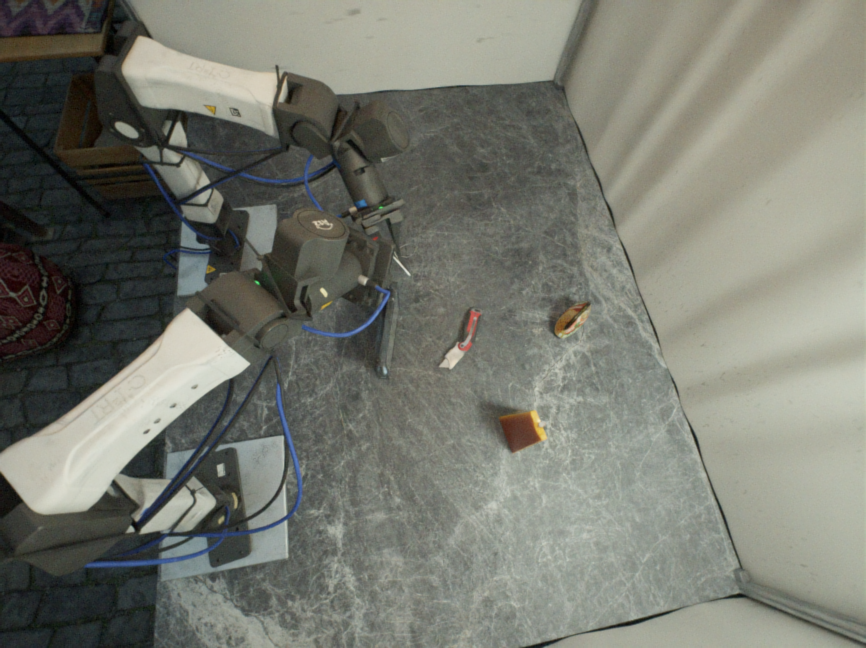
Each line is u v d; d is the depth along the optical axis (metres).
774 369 0.599
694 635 0.599
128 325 1.592
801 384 0.559
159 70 0.438
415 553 0.690
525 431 0.676
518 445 0.719
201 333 0.332
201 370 0.327
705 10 0.631
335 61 0.972
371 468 0.734
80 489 0.294
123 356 1.552
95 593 1.273
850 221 0.474
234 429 0.743
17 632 1.221
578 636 0.655
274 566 0.670
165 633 0.627
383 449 0.748
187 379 0.323
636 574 0.699
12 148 1.863
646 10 0.759
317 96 0.478
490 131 1.046
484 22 0.943
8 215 1.544
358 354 0.810
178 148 0.508
